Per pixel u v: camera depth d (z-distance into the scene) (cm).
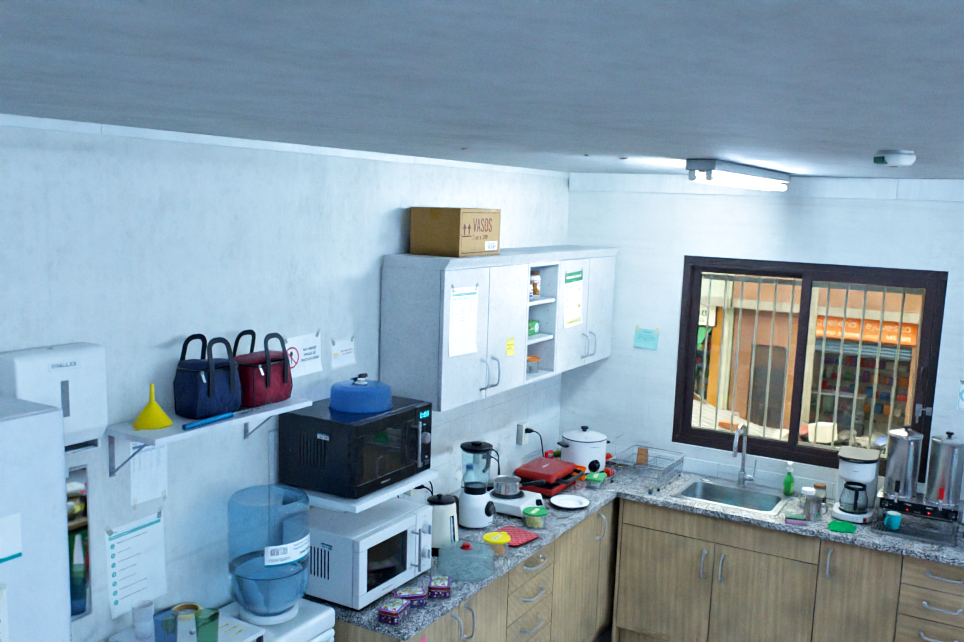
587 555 455.9
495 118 197.6
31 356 236.3
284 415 329.0
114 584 278.7
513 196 470.2
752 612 447.0
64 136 248.5
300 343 340.4
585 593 459.1
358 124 227.5
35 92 176.9
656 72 121.4
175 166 281.9
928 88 127.5
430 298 367.1
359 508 316.2
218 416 278.3
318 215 341.6
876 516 446.5
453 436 442.3
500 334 407.5
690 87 135.4
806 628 434.7
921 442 429.3
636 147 278.5
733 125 194.1
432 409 373.0
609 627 513.8
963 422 438.7
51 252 248.8
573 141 261.7
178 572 300.7
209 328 301.0
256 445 326.0
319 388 352.8
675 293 502.4
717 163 328.9
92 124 253.9
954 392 439.1
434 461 429.7
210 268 298.6
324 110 193.1
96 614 274.3
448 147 314.4
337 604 329.5
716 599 455.4
